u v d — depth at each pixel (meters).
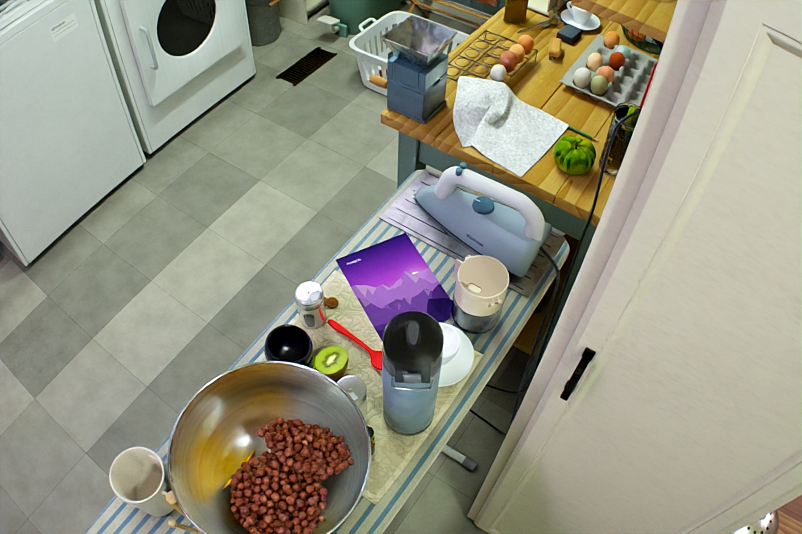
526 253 1.089
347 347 1.045
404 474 0.912
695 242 0.565
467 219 1.141
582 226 1.340
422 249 1.176
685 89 0.463
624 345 0.735
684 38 0.447
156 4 2.095
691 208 0.540
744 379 0.642
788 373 0.592
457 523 1.671
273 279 2.174
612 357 0.765
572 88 1.500
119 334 2.015
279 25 3.070
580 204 1.257
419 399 0.833
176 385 1.910
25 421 1.791
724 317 0.603
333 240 2.286
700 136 0.479
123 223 2.319
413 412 0.866
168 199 2.398
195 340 2.014
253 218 2.344
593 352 0.765
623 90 1.485
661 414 0.783
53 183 2.092
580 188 1.285
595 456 0.967
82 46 1.915
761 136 0.447
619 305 0.682
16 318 2.033
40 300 2.086
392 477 0.908
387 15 2.828
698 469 0.817
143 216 2.342
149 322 2.050
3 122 1.768
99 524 0.834
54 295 2.102
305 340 0.969
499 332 1.069
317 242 2.279
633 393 0.790
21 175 1.939
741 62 0.411
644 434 0.840
